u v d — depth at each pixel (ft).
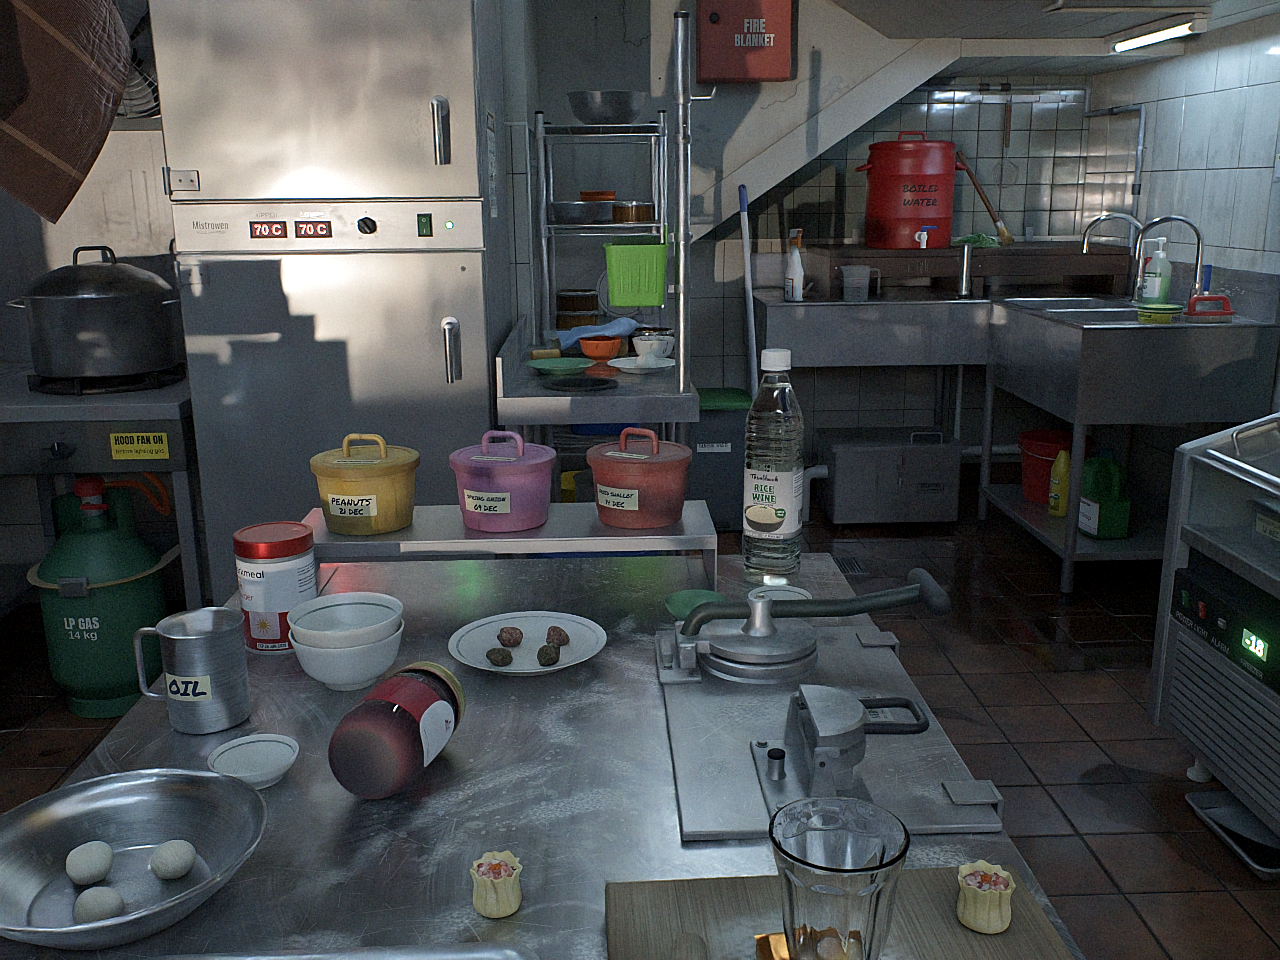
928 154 14.161
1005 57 13.393
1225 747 7.804
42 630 11.689
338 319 8.595
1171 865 7.519
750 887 2.583
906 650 11.054
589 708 3.662
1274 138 11.578
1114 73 15.126
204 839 2.875
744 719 3.517
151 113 10.285
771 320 14.025
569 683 3.849
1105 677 10.403
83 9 3.593
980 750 9.077
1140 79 14.406
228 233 8.451
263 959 2.371
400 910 2.643
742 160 13.492
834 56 13.243
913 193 14.256
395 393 8.748
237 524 8.957
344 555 4.497
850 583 12.935
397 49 8.144
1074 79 15.765
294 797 3.142
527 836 2.940
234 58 8.119
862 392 16.740
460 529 4.640
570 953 2.488
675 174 7.964
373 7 8.070
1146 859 7.589
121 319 9.092
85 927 2.349
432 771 3.275
